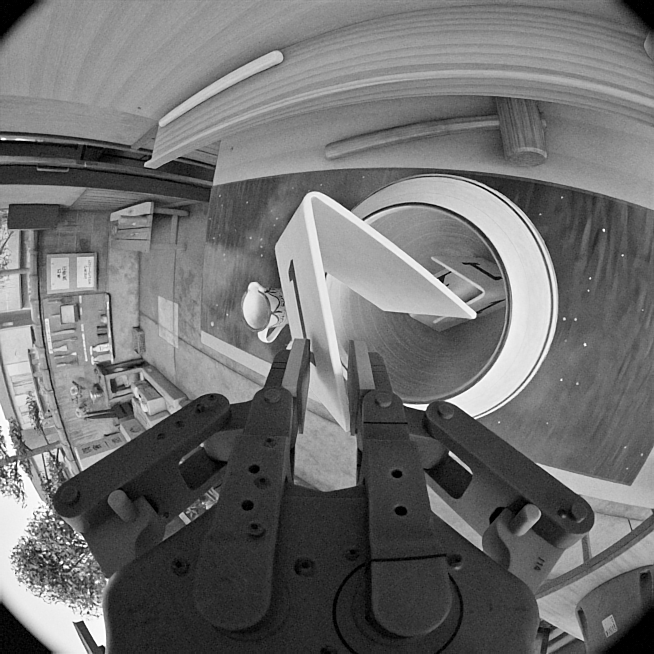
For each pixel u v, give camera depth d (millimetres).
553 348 303
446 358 374
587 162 237
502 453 60
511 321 195
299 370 98
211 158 894
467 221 197
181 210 2069
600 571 219
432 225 351
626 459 230
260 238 571
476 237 324
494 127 279
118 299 2805
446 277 338
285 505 50
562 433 297
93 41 162
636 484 213
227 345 679
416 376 373
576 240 268
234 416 80
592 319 267
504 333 190
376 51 203
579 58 103
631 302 230
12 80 141
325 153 436
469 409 243
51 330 2117
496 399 231
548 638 592
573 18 87
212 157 882
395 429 71
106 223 2457
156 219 2561
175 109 392
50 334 2111
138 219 1721
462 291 286
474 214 210
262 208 559
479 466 59
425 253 383
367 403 81
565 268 283
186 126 401
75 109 366
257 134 550
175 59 263
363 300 408
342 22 208
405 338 408
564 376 295
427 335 398
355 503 51
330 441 1566
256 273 588
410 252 389
